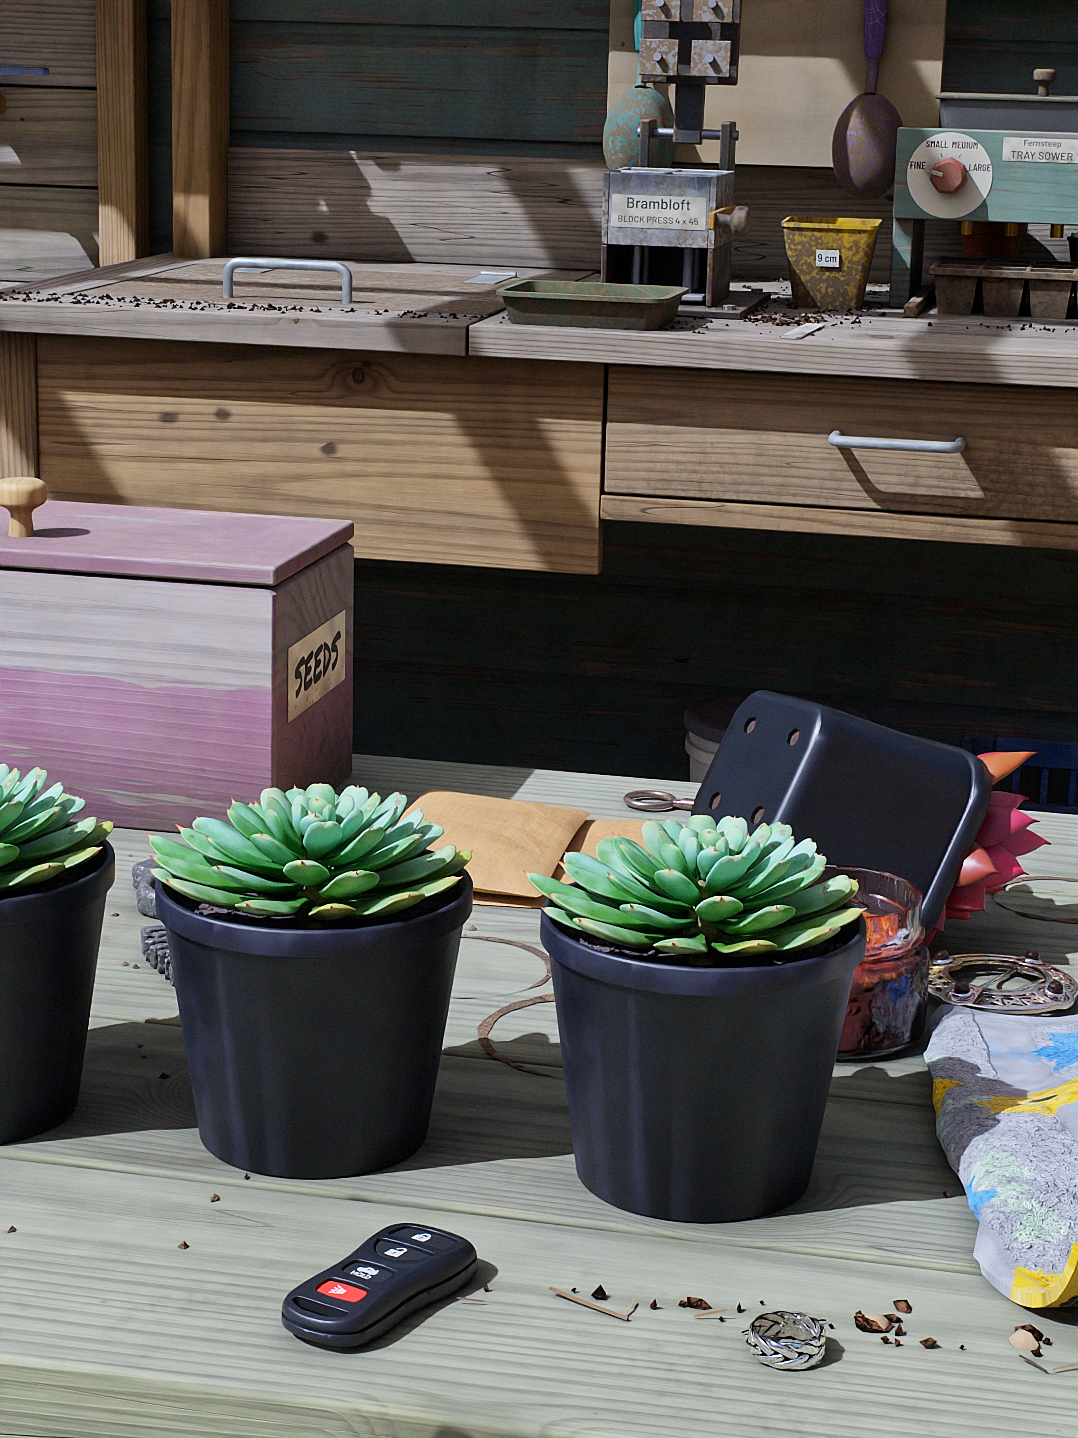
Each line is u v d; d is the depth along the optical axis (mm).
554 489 2491
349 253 3047
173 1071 970
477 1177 888
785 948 836
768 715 1090
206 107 2986
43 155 3072
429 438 2506
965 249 2839
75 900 887
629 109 2806
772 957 875
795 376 2418
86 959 908
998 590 3011
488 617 3150
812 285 2651
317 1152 879
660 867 894
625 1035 840
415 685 3190
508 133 3009
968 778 1082
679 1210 856
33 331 2529
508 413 2483
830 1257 842
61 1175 881
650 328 2426
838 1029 863
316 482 2540
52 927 885
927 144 2624
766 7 2810
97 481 2589
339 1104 873
